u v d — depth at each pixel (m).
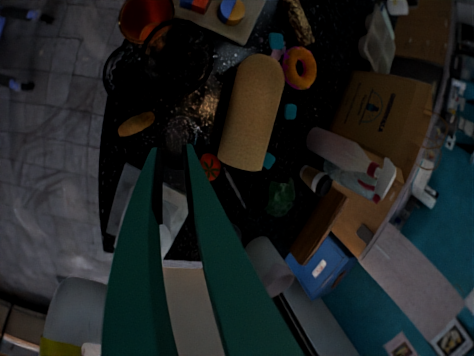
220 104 0.309
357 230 1.353
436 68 0.563
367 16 0.253
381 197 0.268
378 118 0.311
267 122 0.272
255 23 0.231
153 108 0.256
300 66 0.319
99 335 0.108
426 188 0.973
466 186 0.673
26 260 0.626
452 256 0.762
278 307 0.588
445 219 0.889
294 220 0.632
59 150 0.581
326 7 0.233
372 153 0.333
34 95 0.306
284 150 0.439
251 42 0.254
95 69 0.498
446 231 0.865
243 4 0.176
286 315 0.559
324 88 0.376
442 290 0.588
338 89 0.393
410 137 0.240
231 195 0.446
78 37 0.325
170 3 0.112
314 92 0.373
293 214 0.609
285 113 0.372
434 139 0.940
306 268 1.813
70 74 0.416
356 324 1.557
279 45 0.269
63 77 0.395
